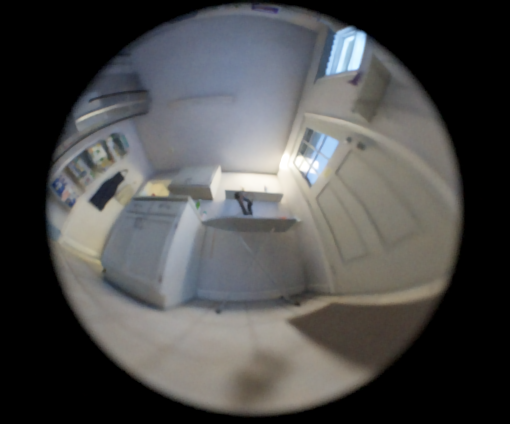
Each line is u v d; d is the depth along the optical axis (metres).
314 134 0.945
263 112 1.263
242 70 0.691
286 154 1.774
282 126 1.457
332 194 0.776
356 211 0.530
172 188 1.340
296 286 0.959
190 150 1.702
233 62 0.572
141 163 1.416
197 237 0.992
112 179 0.784
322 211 0.910
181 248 0.666
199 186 1.353
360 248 0.467
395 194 0.260
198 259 0.978
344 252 0.596
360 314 0.184
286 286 0.960
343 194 0.650
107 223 0.746
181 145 1.573
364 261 0.412
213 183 1.514
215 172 1.615
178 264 0.596
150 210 0.646
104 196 0.665
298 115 1.183
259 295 0.872
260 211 1.597
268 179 2.190
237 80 0.817
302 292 0.906
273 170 2.270
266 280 0.991
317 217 0.972
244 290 0.898
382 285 0.241
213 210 1.489
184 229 0.730
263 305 0.677
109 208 0.793
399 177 0.224
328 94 0.533
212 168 1.666
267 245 1.263
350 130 0.476
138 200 0.702
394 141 0.195
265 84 0.882
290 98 1.041
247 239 1.282
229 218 1.002
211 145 1.693
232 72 0.704
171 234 0.582
